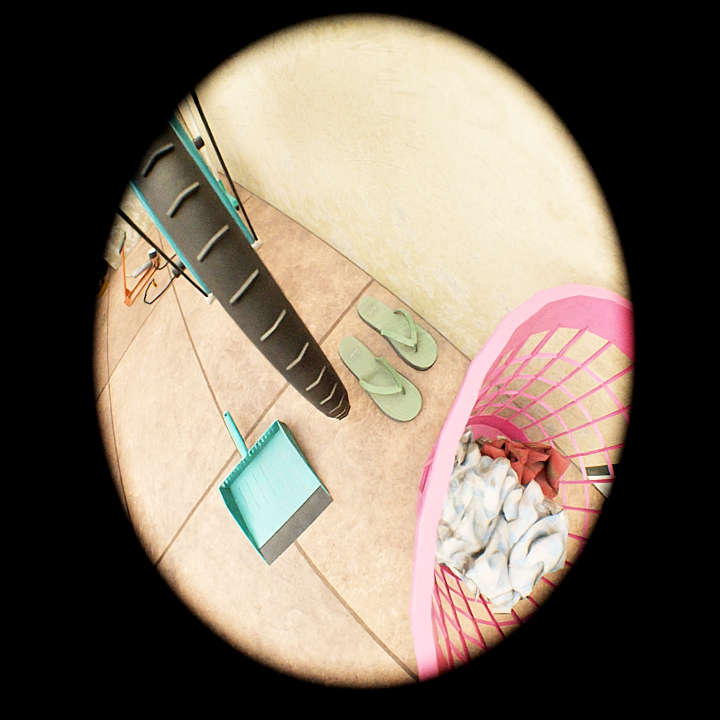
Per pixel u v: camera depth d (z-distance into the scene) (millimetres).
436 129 247
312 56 270
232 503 488
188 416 615
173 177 92
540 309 159
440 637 338
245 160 801
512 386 474
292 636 371
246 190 1053
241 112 546
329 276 717
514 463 276
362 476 498
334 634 368
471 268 372
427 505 124
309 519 474
